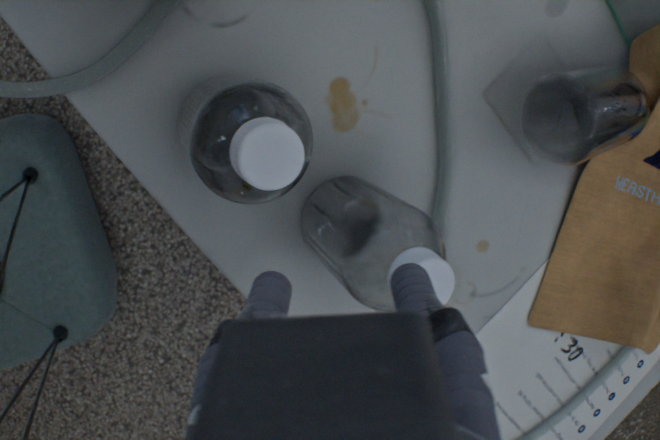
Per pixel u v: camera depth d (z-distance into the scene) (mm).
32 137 976
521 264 482
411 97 418
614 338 499
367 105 410
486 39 424
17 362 1053
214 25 367
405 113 420
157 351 1313
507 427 525
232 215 401
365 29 396
